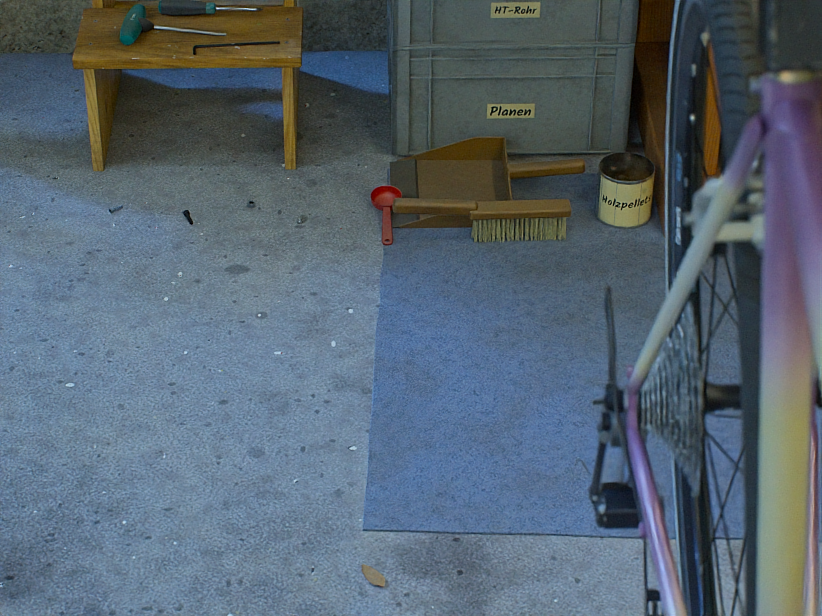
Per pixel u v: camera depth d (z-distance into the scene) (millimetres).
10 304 3106
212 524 2706
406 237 3255
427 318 3078
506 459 2813
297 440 2849
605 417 1600
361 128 3536
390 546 2674
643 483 1524
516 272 3179
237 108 3589
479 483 2771
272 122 3550
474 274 3173
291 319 3080
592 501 1638
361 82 3667
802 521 1185
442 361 2992
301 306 3108
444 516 2716
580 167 3325
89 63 3284
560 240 3252
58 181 3391
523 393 2932
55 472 2789
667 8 3580
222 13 3409
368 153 3469
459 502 2739
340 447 2837
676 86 1750
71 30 3721
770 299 1128
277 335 3047
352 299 3124
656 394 1562
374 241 3253
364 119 3561
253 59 3288
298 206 3334
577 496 2751
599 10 3297
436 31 3317
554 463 2806
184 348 3020
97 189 3371
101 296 3125
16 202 3338
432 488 2762
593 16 3314
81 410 2899
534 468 2798
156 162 3441
